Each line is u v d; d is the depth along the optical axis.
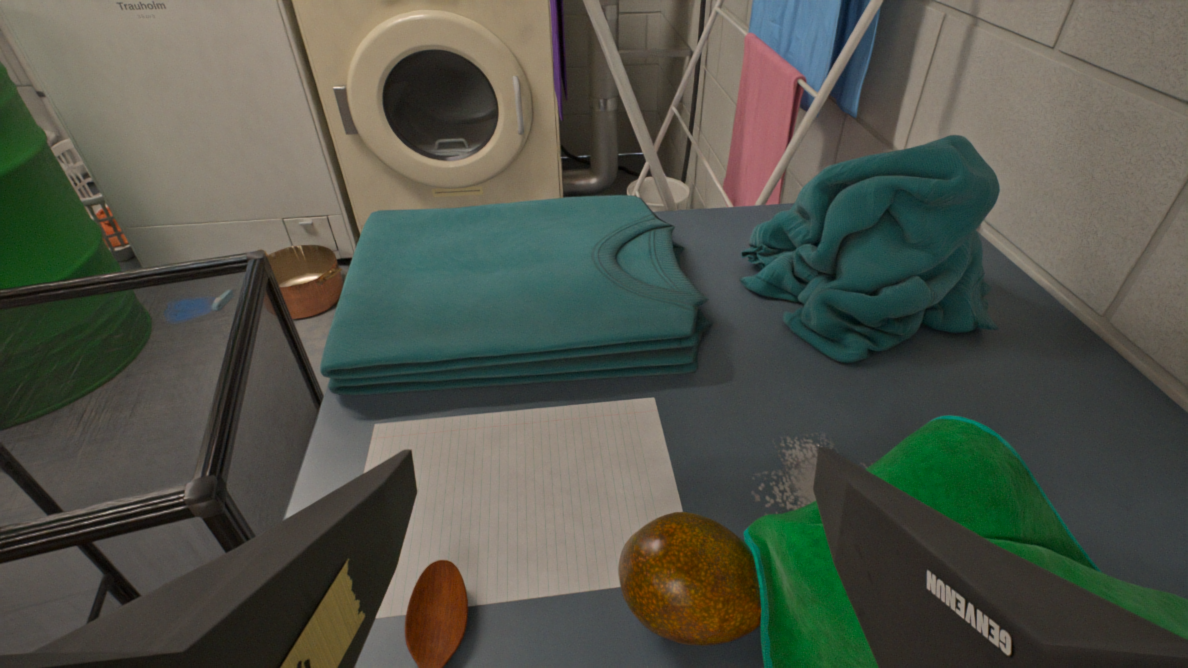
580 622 0.391
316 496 0.464
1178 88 0.529
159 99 1.739
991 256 0.733
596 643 0.381
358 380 0.532
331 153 1.934
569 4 2.481
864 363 0.584
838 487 0.111
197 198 1.925
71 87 1.690
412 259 0.655
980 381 0.565
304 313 1.898
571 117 2.762
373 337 0.546
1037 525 0.360
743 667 0.371
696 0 1.999
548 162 2.011
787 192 1.387
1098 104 0.606
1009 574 0.080
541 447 0.501
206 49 1.679
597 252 0.665
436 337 0.549
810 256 0.628
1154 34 0.546
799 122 1.294
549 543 0.434
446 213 0.720
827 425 0.522
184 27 1.641
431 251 0.665
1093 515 0.455
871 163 0.601
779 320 0.634
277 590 0.081
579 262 0.647
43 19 1.587
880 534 0.098
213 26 1.648
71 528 0.501
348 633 0.097
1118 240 0.596
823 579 0.336
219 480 0.548
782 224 0.680
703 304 0.655
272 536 0.089
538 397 0.546
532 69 1.827
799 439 0.510
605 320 0.575
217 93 1.750
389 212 0.719
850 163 0.616
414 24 1.676
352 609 0.098
